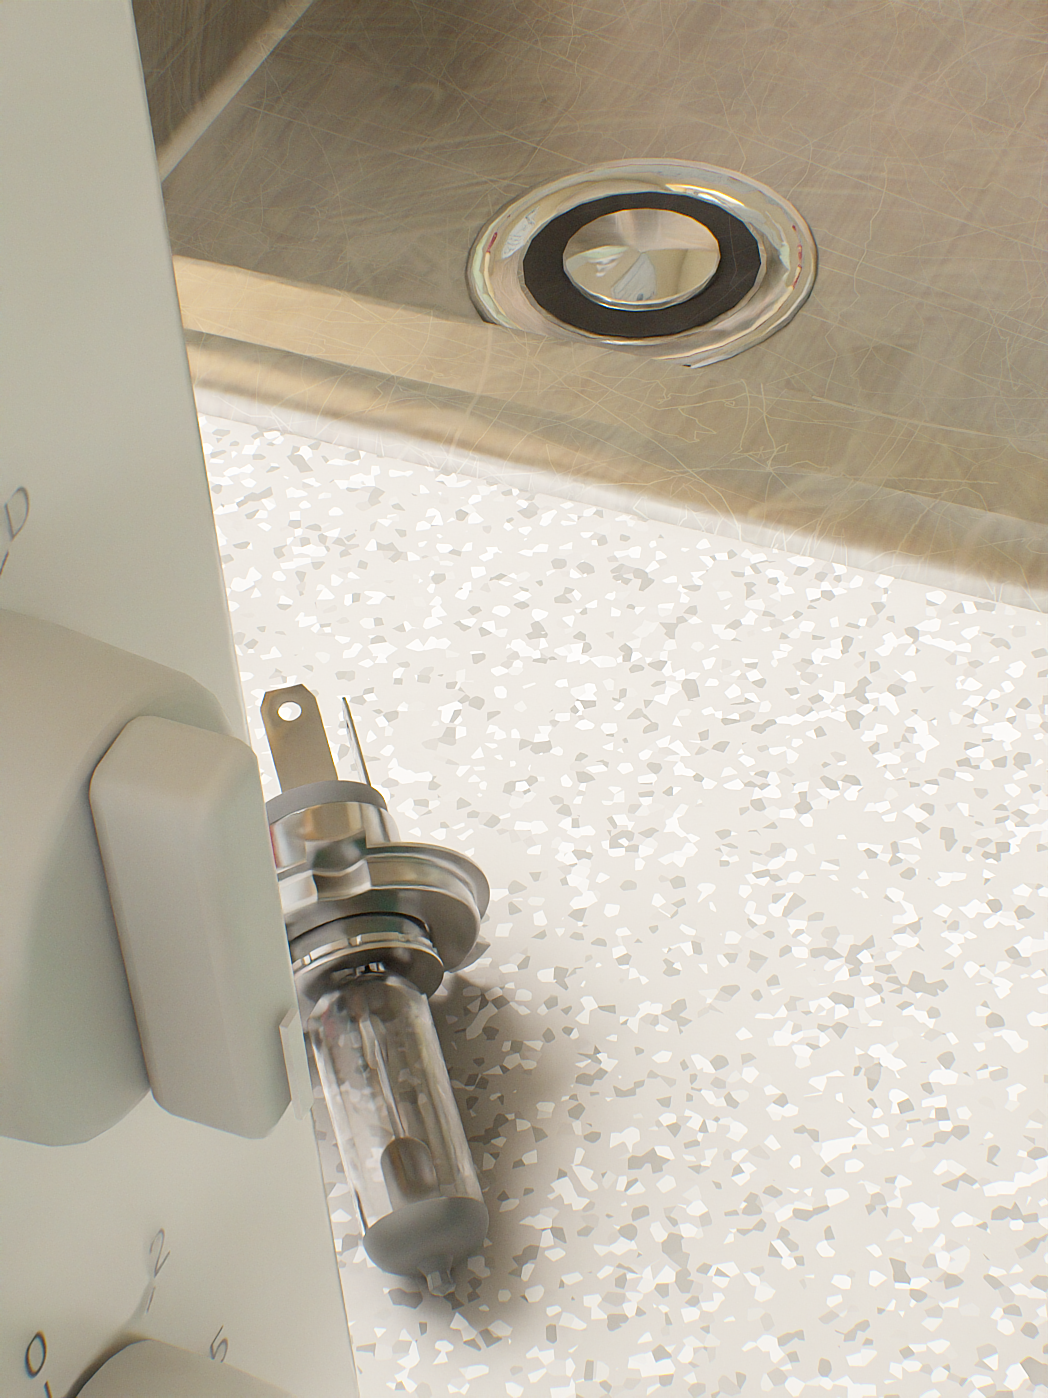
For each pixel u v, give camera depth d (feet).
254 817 0.866
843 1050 1.692
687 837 1.799
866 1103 1.668
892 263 3.040
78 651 0.897
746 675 1.881
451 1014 1.725
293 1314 1.278
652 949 1.746
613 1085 1.686
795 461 1.990
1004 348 2.948
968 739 1.836
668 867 1.785
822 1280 1.597
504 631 1.917
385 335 2.095
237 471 2.027
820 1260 1.605
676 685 1.879
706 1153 1.653
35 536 0.961
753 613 1.915
